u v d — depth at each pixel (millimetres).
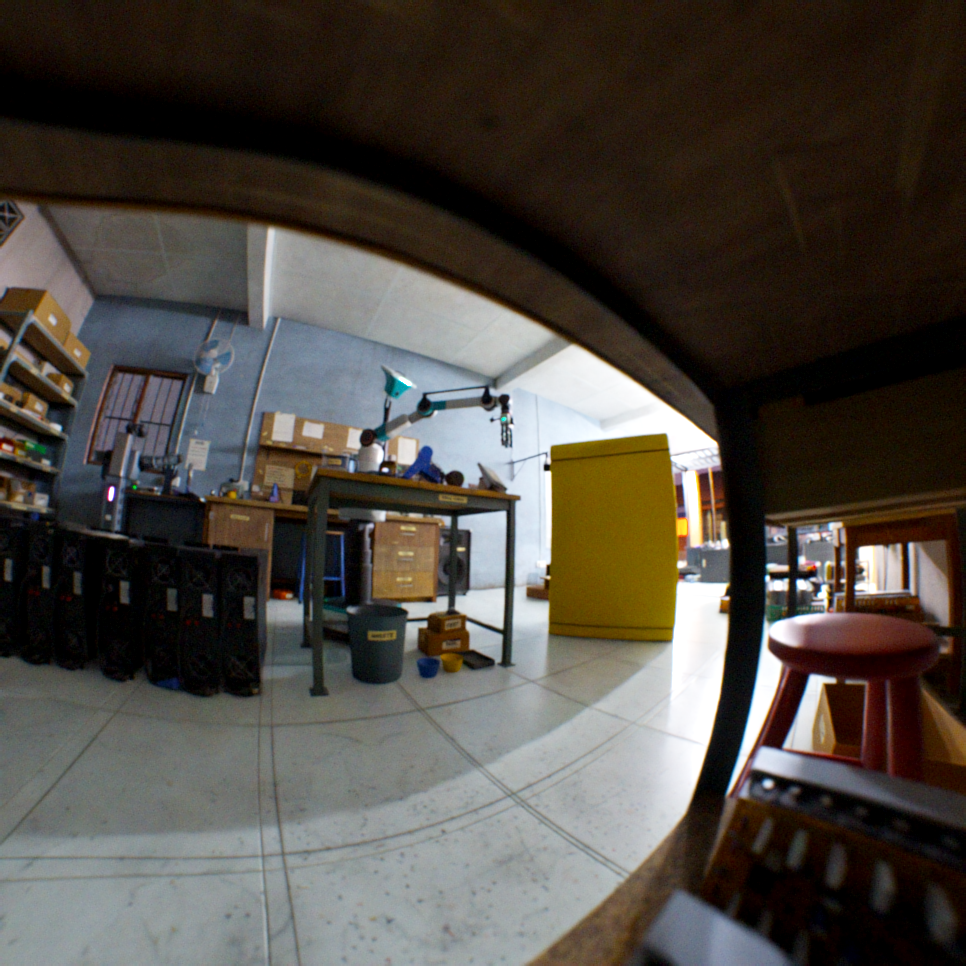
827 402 201
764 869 63
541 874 280
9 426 1136
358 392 3681
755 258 120
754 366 232
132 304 2237
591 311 212
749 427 263
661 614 1570
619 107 66
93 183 58
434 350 4115
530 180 115
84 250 1349
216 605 867
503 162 106
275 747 594
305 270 2569
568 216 134
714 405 275
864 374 142
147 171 69
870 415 156
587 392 5044
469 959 135
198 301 2672
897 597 554
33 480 1508
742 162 68
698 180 89
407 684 1141
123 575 722
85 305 1801
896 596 559
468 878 282
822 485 207
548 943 150
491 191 124
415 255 171
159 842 189
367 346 3815
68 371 1753
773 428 262
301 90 60
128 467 1599
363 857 311
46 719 271
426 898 236
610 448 1931
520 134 90
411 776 579
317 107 70
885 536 500
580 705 941
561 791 510
